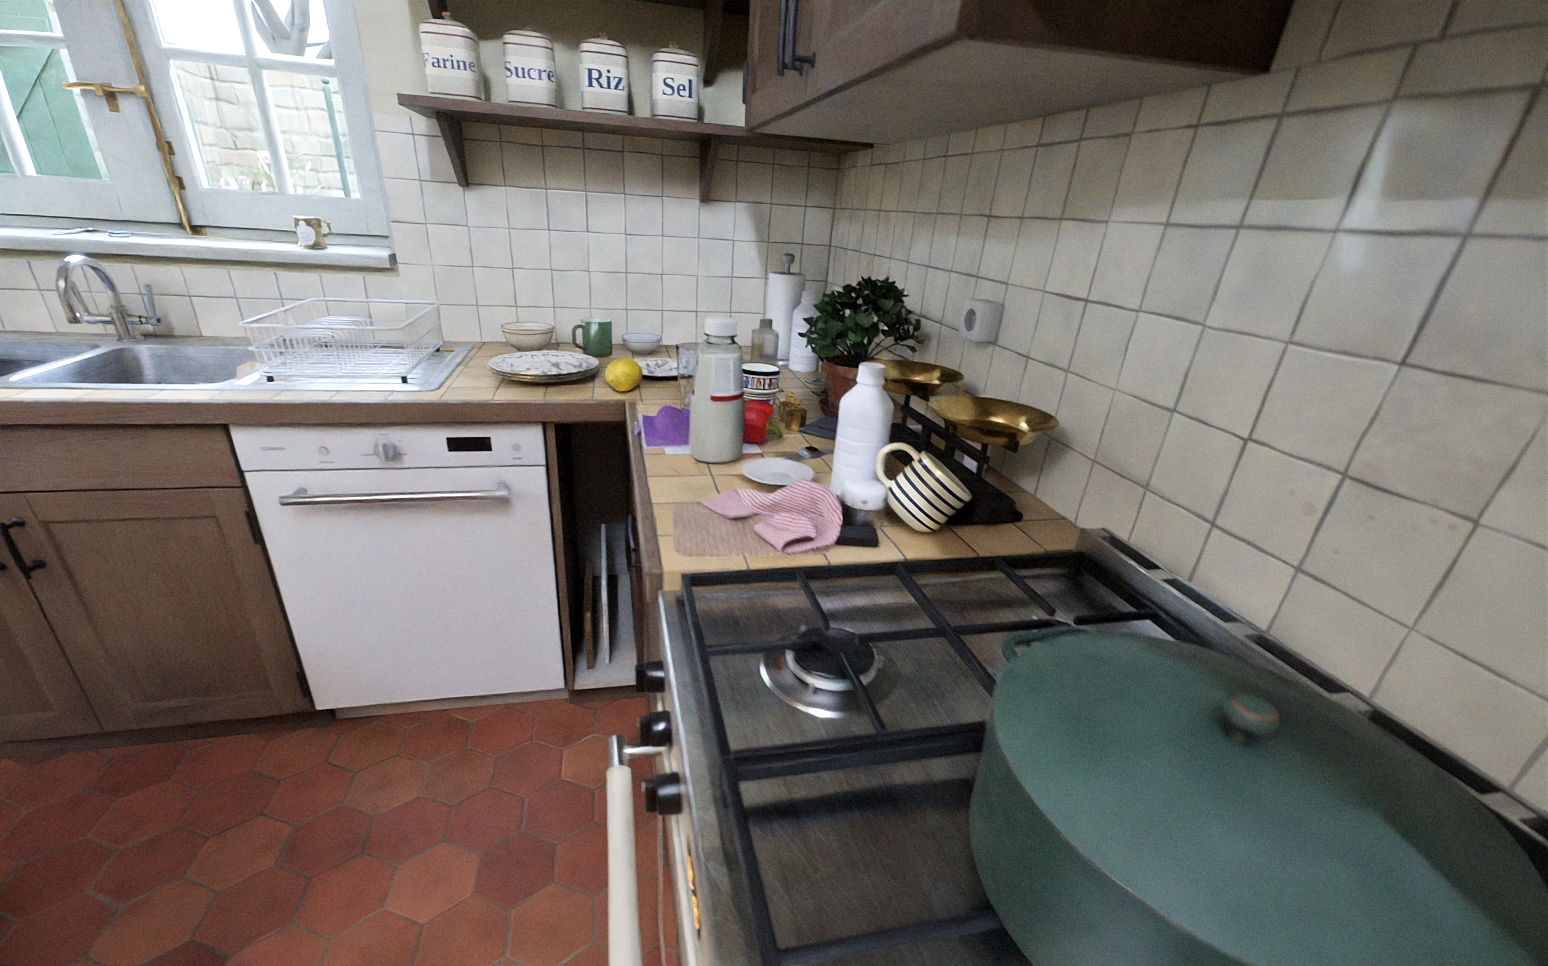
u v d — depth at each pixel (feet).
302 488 4.452
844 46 2.801
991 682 1.974
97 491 4.214
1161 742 1.205
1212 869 1.001
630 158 5.688
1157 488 2.663
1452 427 1.737
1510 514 1.636
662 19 5.325
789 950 1.221
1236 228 2.293
